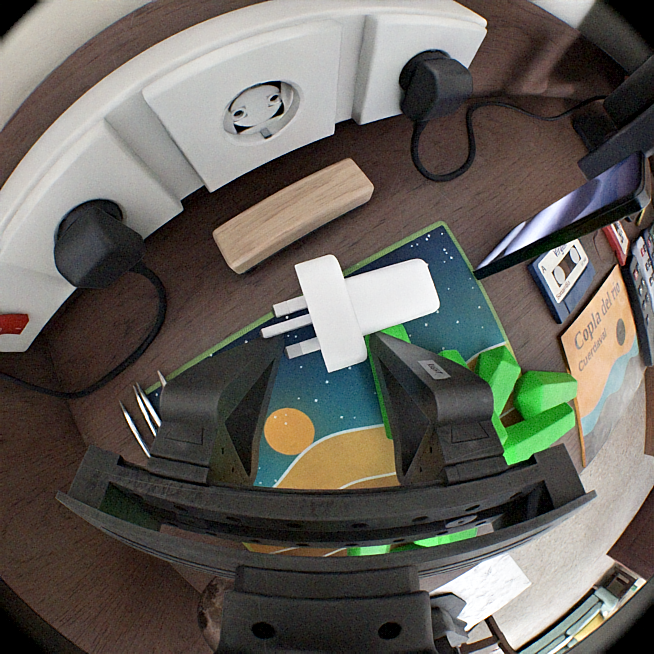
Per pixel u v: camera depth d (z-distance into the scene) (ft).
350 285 0.430
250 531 0.221
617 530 2.808
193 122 0.276
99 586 0.287
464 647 1.480
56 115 0.176
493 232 0.667
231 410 0.265
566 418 0.508
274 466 0.620
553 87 0.636
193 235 0.653
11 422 0.347
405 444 0.327
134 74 0.182
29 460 0.354
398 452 0.335
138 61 0.184
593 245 0.678
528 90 0.672
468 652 1.323
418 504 0.176
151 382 0.631
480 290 0.651
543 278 0.631
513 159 0.686
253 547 0.603
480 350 0.643
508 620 2.675
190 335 0.639
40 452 0.410
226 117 0.325
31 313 0.372
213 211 0.657
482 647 1.329
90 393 0.610
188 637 0.358
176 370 0.629
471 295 0.650
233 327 0.642
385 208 0.663
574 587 2.683
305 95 0.329
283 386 0.631
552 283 0.630
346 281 0.433
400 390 0.383
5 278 0.242
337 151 0.671
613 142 0.282
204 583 0.592
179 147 0.310
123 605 0.297
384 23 0.210
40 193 0.187
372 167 0.670
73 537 0.341
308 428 0.627
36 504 0.293
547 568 2.797
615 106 0.249
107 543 0.439
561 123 0.718
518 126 0.699
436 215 0.665
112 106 0.187
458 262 0.654
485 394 0.232
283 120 0.387
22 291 0.305
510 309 0.655
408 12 0.206
